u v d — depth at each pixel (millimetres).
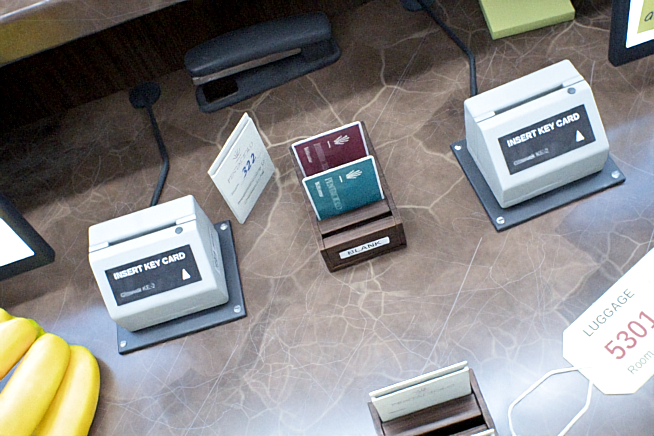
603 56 607
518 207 544
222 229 591
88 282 599
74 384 516
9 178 683
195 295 531
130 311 531
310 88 660
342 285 547
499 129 512
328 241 523
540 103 512
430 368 498
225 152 544
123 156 666
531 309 505
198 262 524
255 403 512
